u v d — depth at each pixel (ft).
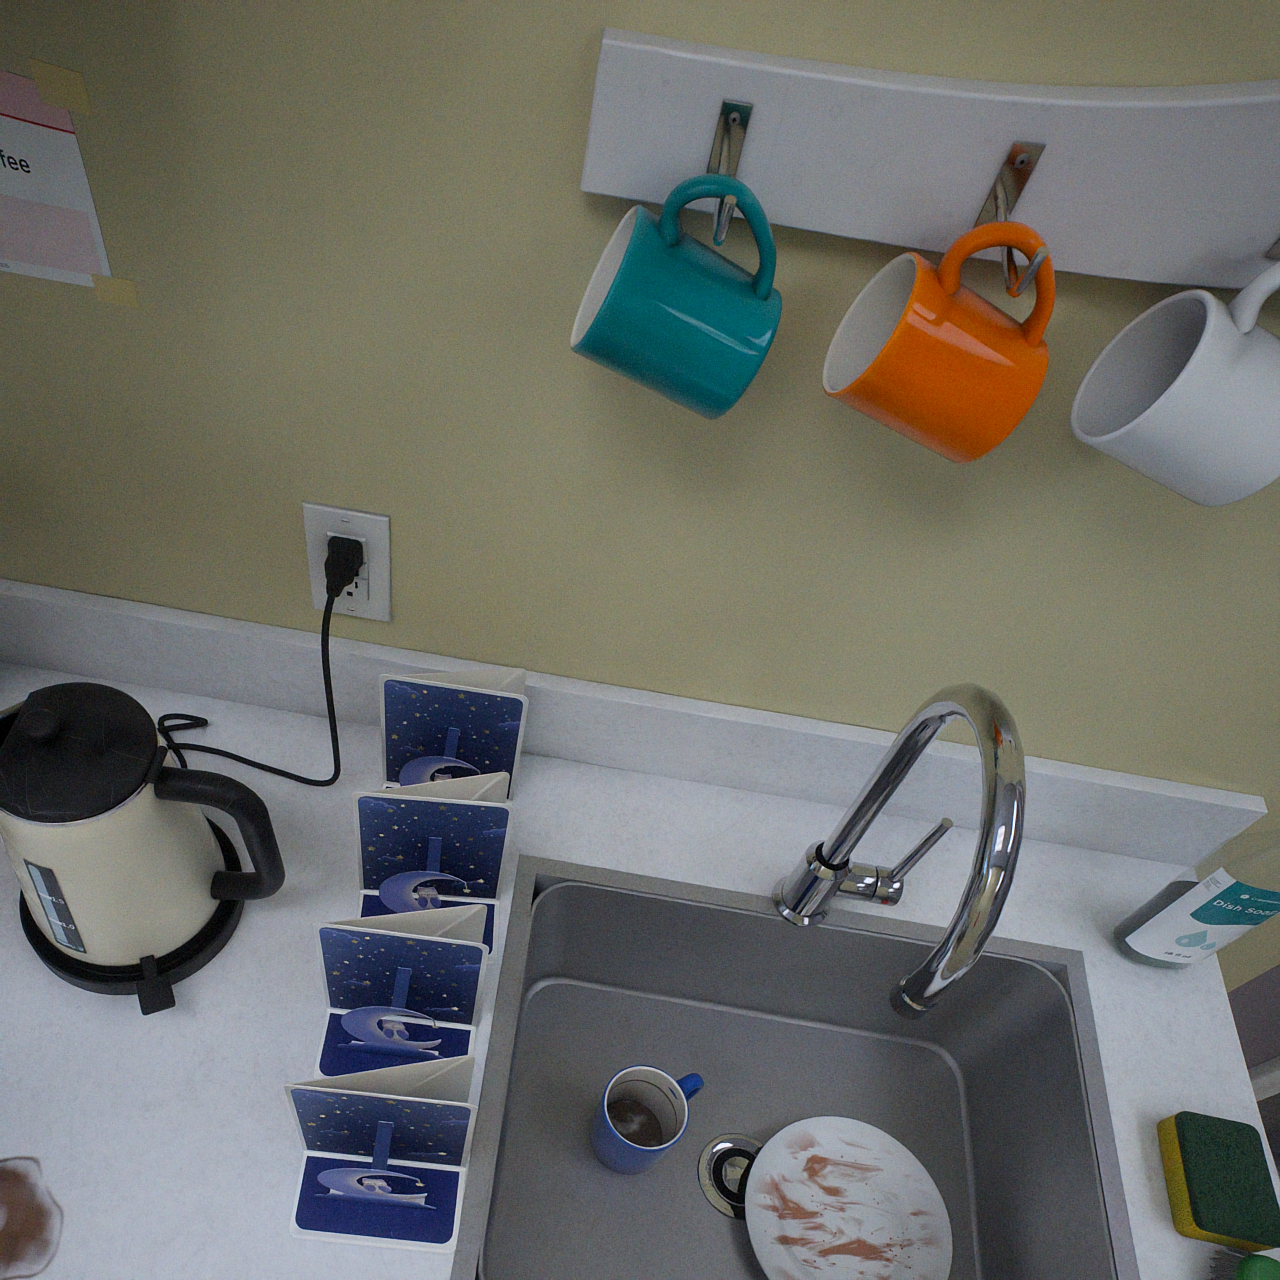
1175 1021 2.977
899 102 1.681
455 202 1.953
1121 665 2.688
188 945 2.719
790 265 1.962
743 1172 3.230
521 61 1.747
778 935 3.114
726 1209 3.171
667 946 3.264
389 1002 2.672
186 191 2.008
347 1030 2.573
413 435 2.408
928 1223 3.161
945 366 1.762
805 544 2.509
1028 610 2.581
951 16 1.639
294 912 2.897
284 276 2.125
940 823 2.645
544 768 3.250
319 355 2.268
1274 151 1.712
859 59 1.686
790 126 1.725
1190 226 1.786
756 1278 3.077
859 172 1.767
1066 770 3.013
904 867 2.812
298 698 3.208
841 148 1.741
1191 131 1.691
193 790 2.291
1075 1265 2.724
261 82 1.832
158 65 1.840
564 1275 3.031
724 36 1.682
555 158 1.863
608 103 1.734
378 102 1.829
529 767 3.246
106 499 2.712
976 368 1.770
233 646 3.044
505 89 1.784
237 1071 2.642
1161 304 1.836
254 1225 2.450
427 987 2.566
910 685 2.863
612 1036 3.441
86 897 2.398
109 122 1.928
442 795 2.636
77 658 3.200
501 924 2.938
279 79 1.824
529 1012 3.459
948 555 2.476
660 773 3.263
